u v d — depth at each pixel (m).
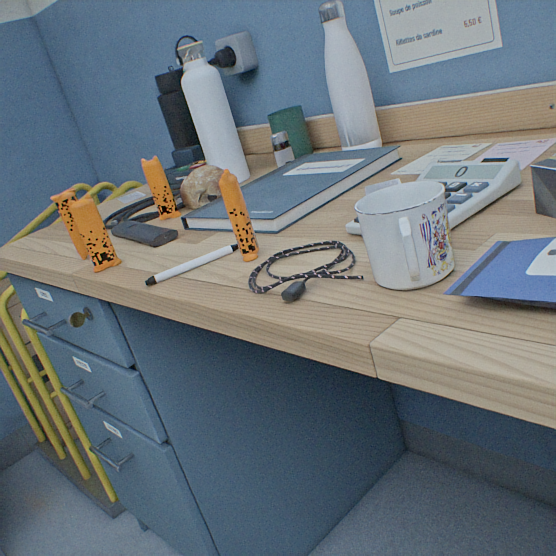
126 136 1.802
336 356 0.496
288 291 0.558
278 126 1.154
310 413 1.255
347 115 0.997
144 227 0.948
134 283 0.756
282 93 1.249
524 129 0.896
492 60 0.901
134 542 1.485
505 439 1.245
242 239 0.699
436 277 0.510
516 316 0.433
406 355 0.433
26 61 1.880
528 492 1.268
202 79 1.058
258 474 1.173
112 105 1.777
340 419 1.322
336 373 1.297
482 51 0.906
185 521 1.124
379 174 0.903
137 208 1.155
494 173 0.668
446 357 0.411
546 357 0.379
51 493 1.771
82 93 1.876
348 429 1.345
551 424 0.366
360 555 1.259
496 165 0.676
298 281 0.573
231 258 0.737
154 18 1.442
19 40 1.860
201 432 1.069
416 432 1.449
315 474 1.286
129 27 1.533
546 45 0.837
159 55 1.496
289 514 1.244
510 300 0.427
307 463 1.265
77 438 1.937
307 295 0.571
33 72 1.897
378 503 1.376
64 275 0.909
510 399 0.381
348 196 0.842
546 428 1.153
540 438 1.176
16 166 1.892
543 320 0.418
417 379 0.436
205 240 0.843
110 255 0.845
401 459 1.486
